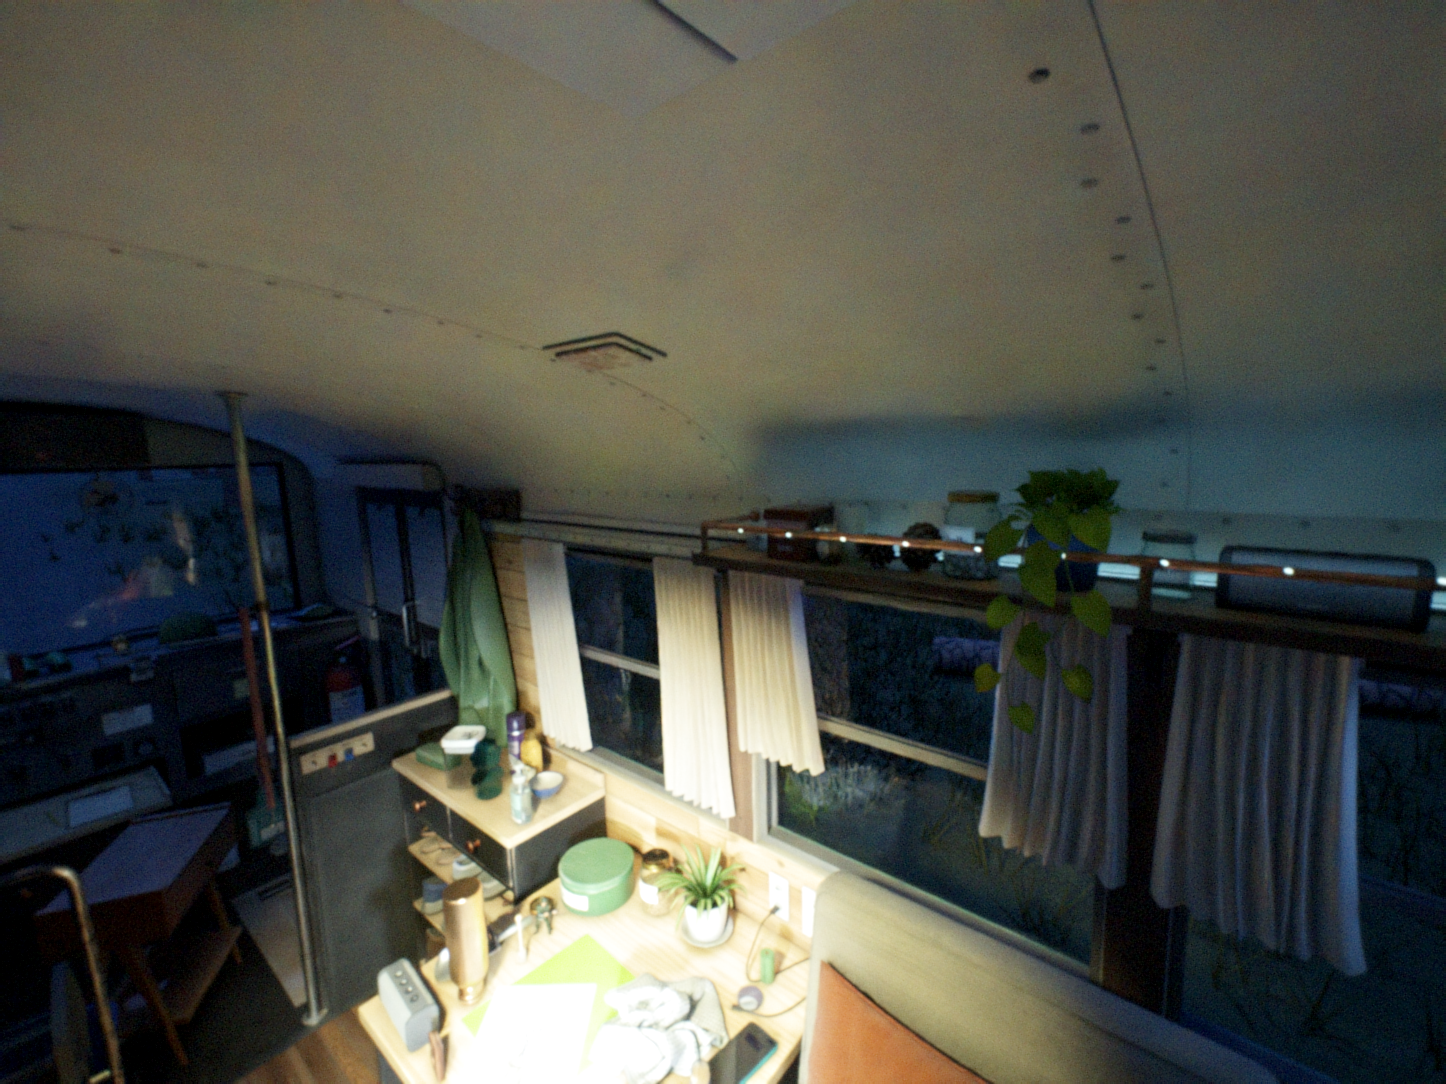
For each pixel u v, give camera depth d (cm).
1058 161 40.6
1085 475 91.7
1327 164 39.3
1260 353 65.3
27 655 247.6
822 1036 104.4
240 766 265.7
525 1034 125.1
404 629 254.9
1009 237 51.0
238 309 86.3
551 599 180.9
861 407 100.3
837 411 104.0
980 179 43.2
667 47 28.5
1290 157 38.9
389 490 258.7
